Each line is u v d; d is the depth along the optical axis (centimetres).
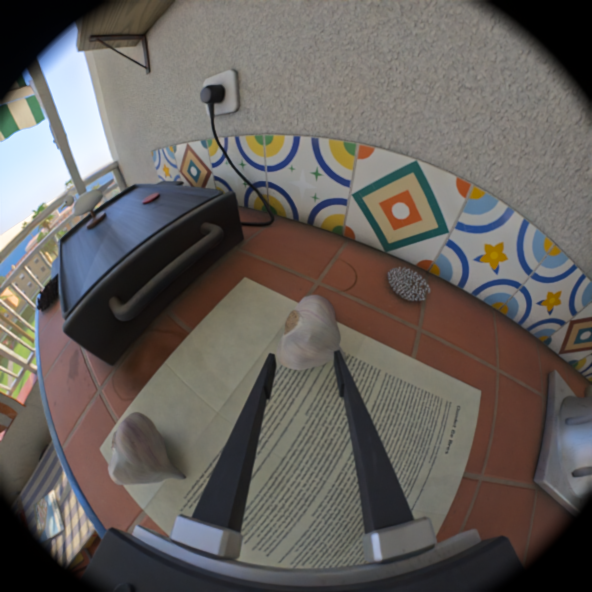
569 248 8.4
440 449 12.0
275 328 20.5
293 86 16.7
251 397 9.1
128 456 7.7
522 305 17.9
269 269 26.1
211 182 37.1
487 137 9.9
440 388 15.8
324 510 9.8
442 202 18.6
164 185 29.8
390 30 5.9
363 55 10.0
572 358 11.8
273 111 20.9
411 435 13.4
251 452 6.7
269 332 20.2
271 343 19.4
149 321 19.9
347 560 6.1
